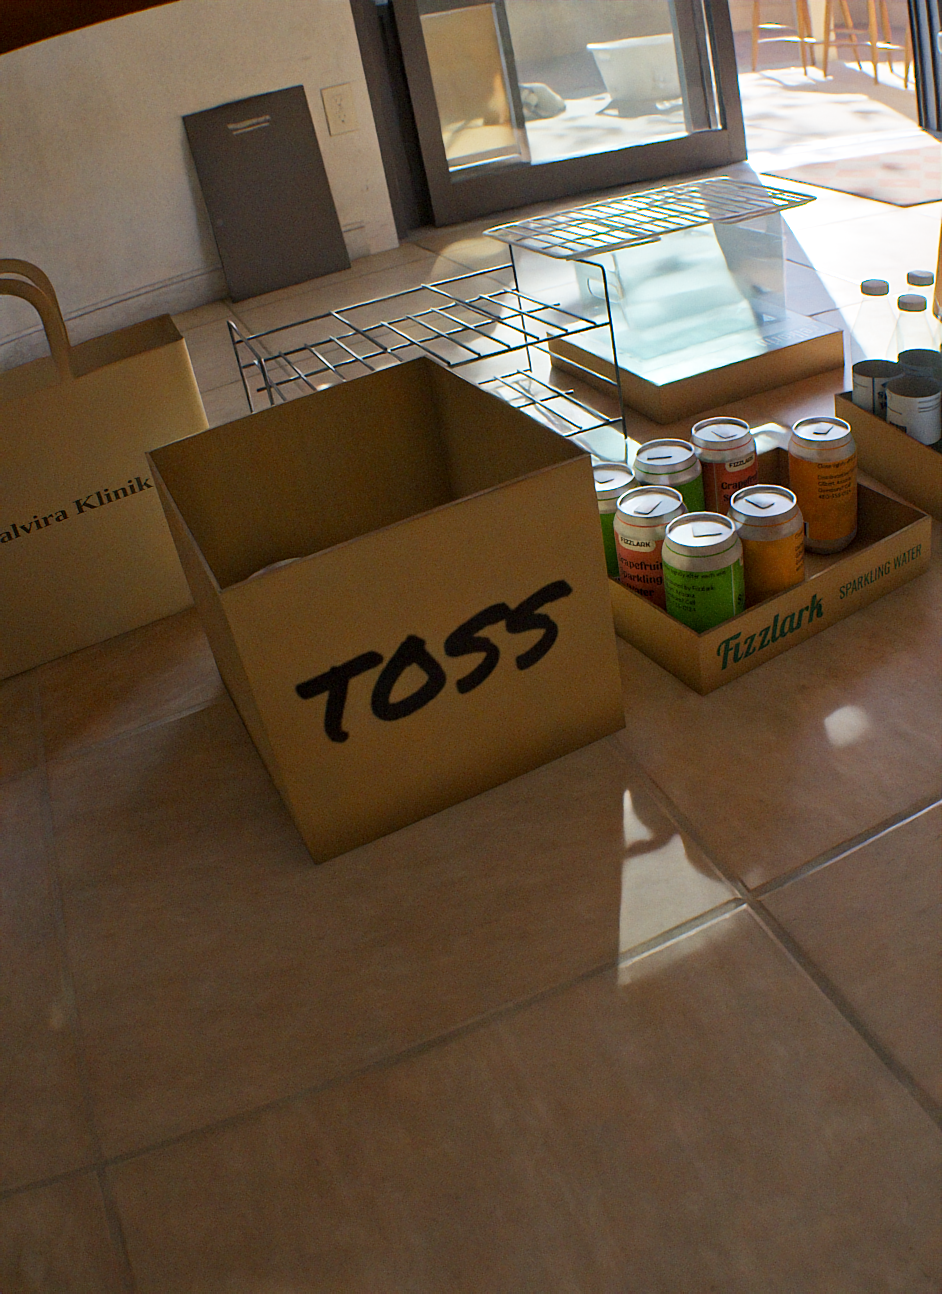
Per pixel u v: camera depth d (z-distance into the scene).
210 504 0.959
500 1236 0.538
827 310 1.630
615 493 0.956
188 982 0.730
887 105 3.470
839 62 4.901
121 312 2.243
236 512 0.974
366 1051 0.661
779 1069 0.596
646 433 1.339
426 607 0.749
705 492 1.033
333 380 1.702
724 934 0.691
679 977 0.669
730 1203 0.530
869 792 0.771
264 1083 0.649
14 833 0.897
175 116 2.090
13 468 1.022
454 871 0.783
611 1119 0.591
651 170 2.623
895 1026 0.602
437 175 2.435
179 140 2.119
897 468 1.102
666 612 0.902
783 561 0.889
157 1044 0.686
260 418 0.944
